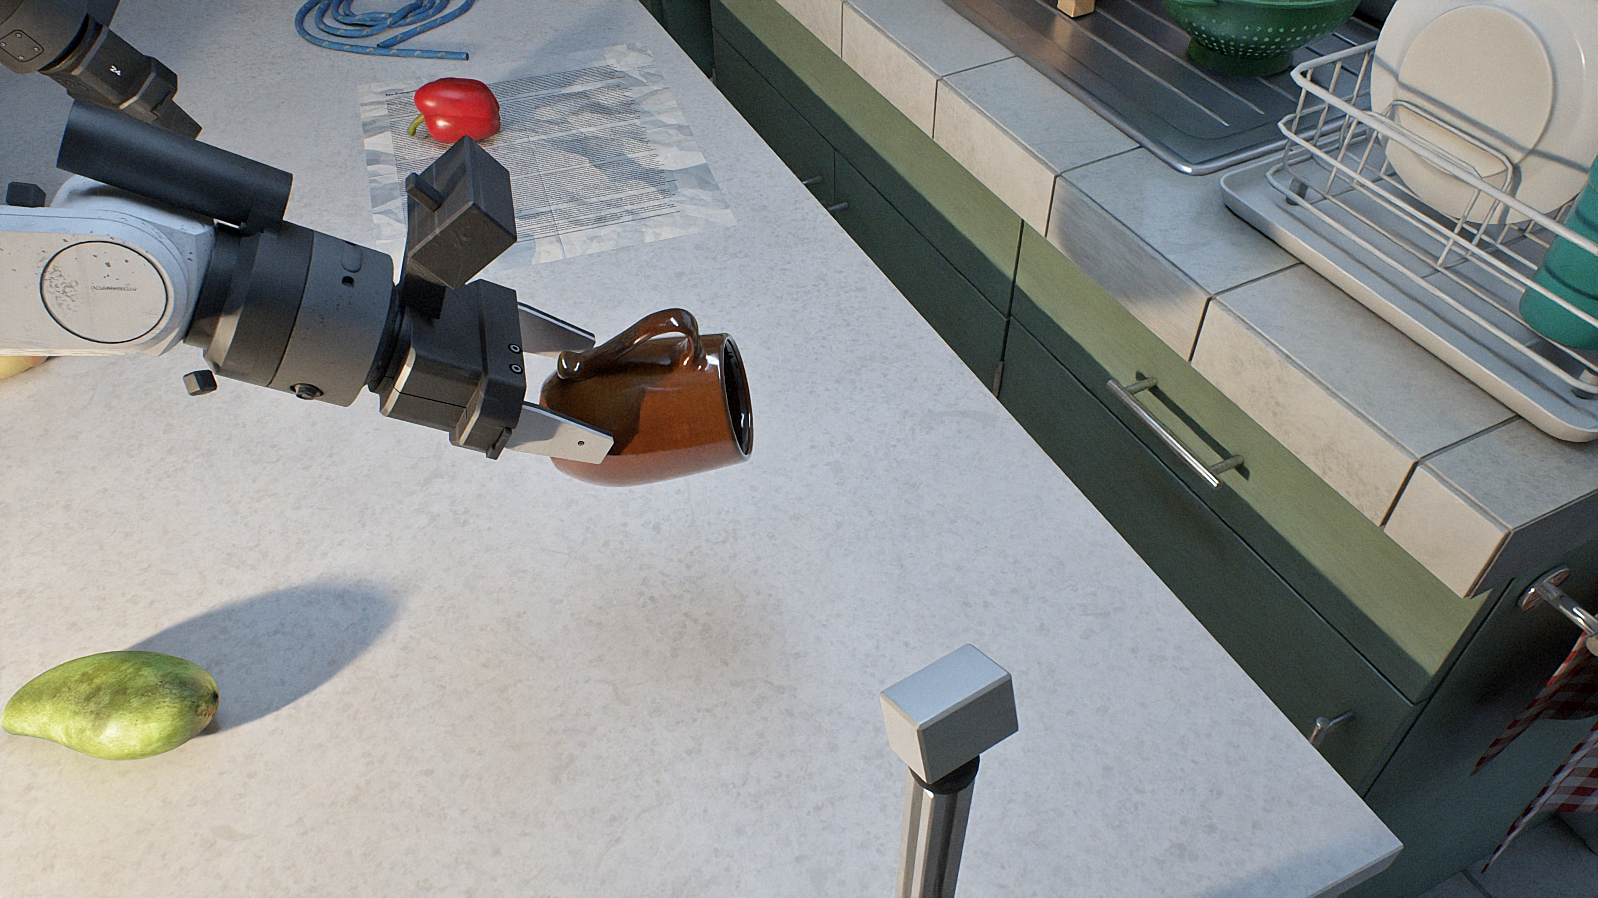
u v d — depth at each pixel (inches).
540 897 28.11
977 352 52.11
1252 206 36.68
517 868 28.63
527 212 49.04
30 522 37.06
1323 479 33.12
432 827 29.44
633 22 61.56
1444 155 32.63
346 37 60.73
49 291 20.43
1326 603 36.77
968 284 50.77
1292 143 40.68
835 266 45.99
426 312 24.66
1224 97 43.15
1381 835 28.89
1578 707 39.31
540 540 36.12
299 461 38.77
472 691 32.26
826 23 51.87
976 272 49.77
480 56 59.08
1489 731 41.36
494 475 38.15
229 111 55.40
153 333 21.37
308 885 28.46
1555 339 31.19
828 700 31.83
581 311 44.23
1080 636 33.20
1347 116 37.71
